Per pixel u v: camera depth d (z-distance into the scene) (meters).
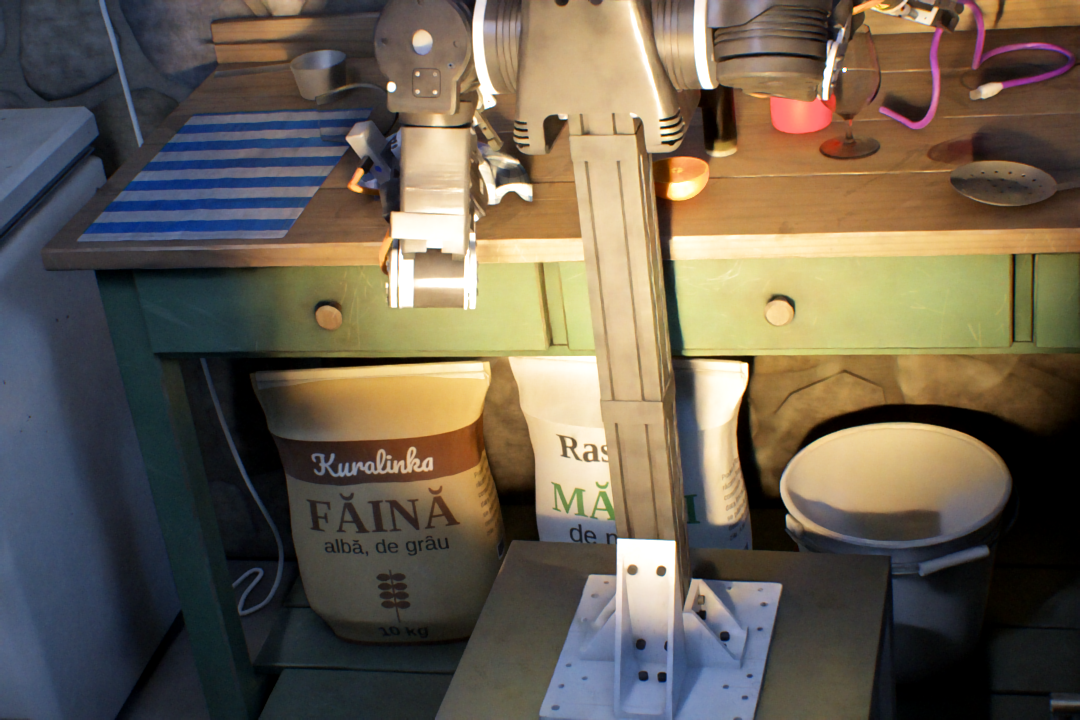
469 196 1.718
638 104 1.638
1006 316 1.965
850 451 2.530
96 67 2.726
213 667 2.463
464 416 2.454
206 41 2.670
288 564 3.101
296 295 2.133
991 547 2.361
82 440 2.636
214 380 2.965
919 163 2.064
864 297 1.988
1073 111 2.140
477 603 2.571
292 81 2.552
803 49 1.595
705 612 1.991
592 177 1.728
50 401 2.546
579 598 2.119
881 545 2.282
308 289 2.125
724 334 2.045
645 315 1.776
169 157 2.352
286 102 2.481
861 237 1.928
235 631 2.463
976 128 2.130
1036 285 1.942
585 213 1.737
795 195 2.028
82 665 2.633
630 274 1.767
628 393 1.823
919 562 2.298
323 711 2.527
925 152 2.088
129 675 2.778
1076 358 2.638
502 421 2.886
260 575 3.071
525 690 1.986
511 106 2.368
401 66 1.686
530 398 2.467
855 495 2.554
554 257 2.013
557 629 2.073
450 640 2.622
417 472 2.476
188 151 2.362
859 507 2.561
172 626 2.985
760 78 1.609
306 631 2.692
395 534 2.516
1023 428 2.711
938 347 2.000
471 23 1.674
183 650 2.925
